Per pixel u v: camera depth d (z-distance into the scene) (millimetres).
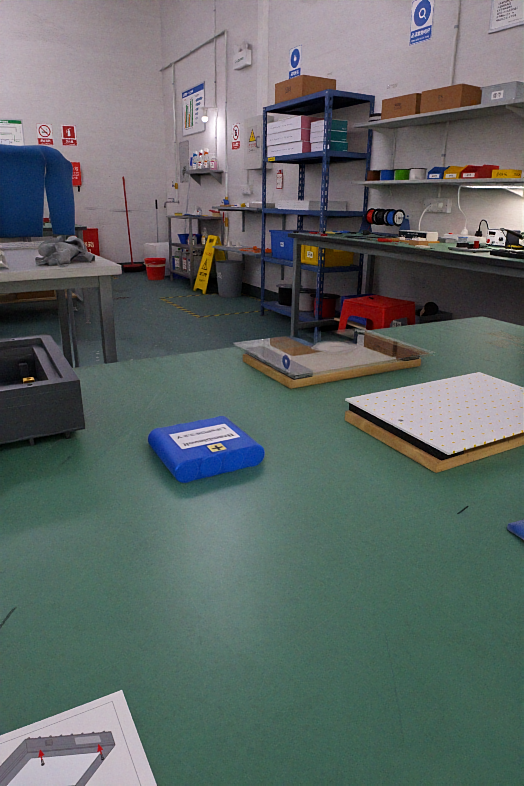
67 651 242
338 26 3770
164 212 7545
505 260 2086
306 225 4562
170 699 220
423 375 645
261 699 221
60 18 6152
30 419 433
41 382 435
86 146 6771
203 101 5939
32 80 6233
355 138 3826
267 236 5178
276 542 326
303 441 464
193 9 5804
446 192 3189
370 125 3332
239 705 218
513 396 521
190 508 360
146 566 302
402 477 405
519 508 364
